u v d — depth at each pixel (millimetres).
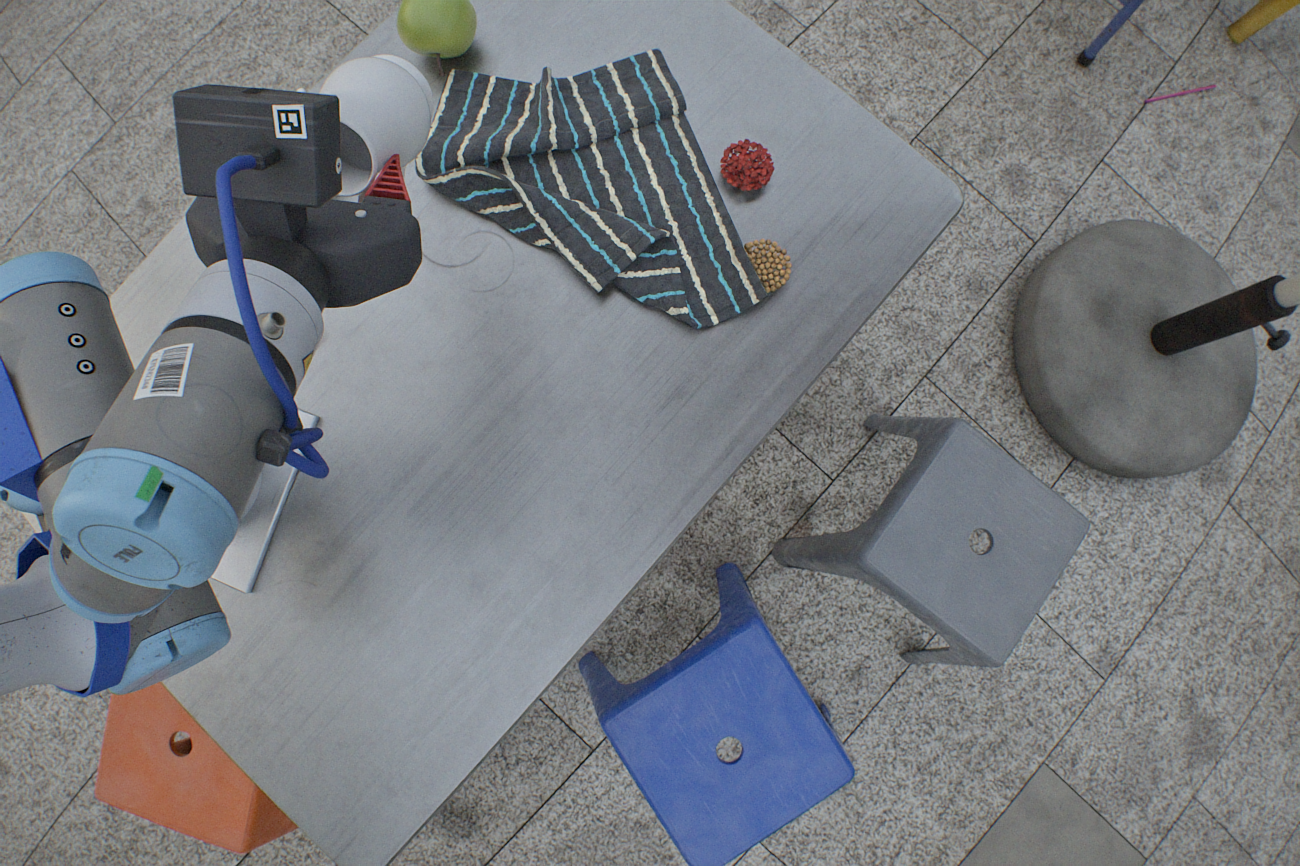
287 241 324
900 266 666
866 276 664
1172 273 1107
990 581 847
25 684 352
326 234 338
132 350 643
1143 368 1081
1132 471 1093
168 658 417
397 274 368
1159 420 1073
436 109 676
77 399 289
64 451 281
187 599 441
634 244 638
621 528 628
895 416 1081
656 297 642
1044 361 1103
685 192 668
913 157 682
